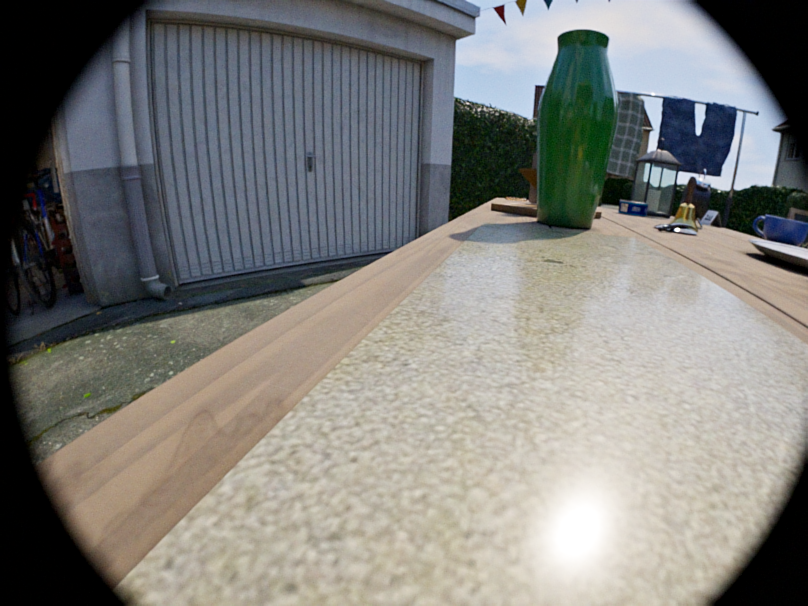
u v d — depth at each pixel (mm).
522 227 454
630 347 127
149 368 1367
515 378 106
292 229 2917
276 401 93
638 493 63
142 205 1930
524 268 239
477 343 128
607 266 258
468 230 412
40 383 1156
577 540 54
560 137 439
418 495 65
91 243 1867
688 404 91
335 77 2668
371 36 2564
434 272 220
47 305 1907
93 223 1840
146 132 1872
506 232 401
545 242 348
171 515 56
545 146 465
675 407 90
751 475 63
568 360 117
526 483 68
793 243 465
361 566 50
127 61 1564
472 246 308
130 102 1681
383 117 3079
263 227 2753
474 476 70
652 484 65
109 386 1211
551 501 63
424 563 51
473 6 2777
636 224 642
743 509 55
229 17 1919
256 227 2716
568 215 479
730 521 53
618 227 559
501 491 66
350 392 97
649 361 116
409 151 3382
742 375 105
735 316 163
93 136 1672
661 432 81
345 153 2978
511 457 75
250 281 2615
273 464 70
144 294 2192
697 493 61
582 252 308
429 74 3101
